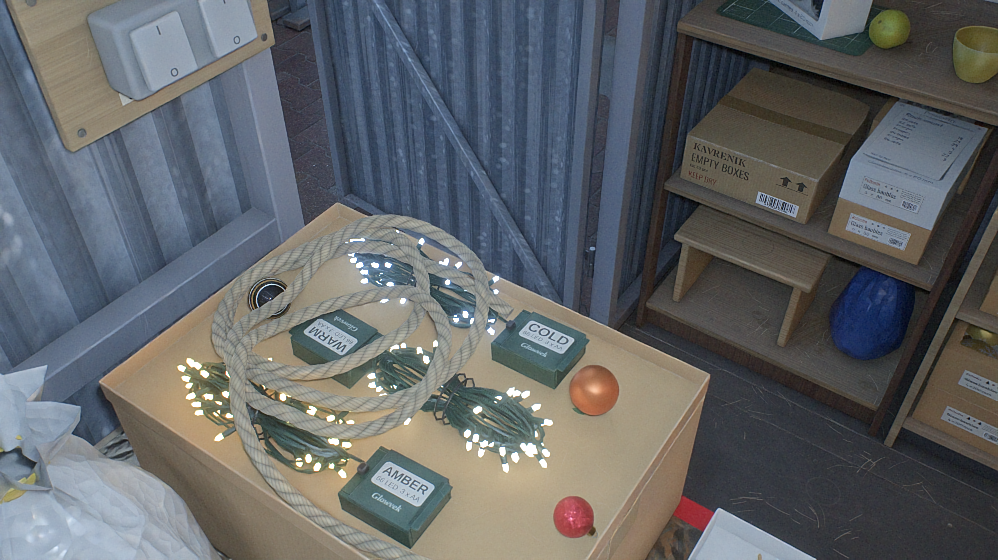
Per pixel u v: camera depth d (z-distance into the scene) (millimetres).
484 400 699
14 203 844
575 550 653
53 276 907
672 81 1884
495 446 695
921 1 1836
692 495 1994
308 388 688
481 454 704
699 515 868
